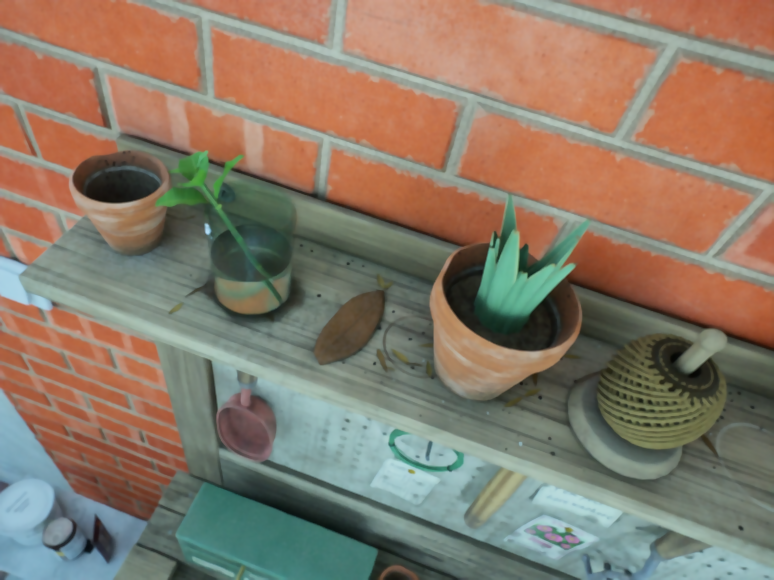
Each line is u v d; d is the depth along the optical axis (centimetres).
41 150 56.0
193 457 91.9
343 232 48.8
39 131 54.1
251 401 66.9
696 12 30.7
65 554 114.9
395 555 94.8
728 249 40.3
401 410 40.8
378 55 38.0
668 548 60.7
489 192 43.5
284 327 44.1
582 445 41.0
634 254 43.0
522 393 43.6
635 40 32.7
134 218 41.7
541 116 37.8
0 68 49.7
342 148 44.6
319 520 94.9
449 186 43.9
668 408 35.3
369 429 68.4
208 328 42.9
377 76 39.2
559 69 35.0
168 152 49.2
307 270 48.5
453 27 35.2
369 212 48.4
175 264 46.6
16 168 59.3
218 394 74.5
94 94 48.4
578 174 39.7
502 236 35.6
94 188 44.4
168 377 73.1
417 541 87.6
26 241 69.1
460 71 37.0
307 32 38.4
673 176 37.6
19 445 140.0
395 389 41.9
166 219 49.9
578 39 33.4
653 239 41.8
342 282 48.3
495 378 37.2
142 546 89.6
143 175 45.9
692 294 44.0
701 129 34.9
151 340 78.2
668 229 40.6
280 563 79.0
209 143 48.4
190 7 40.1
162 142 50.1
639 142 36.7
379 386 41.9
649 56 32.9
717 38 31.2
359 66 39.3
